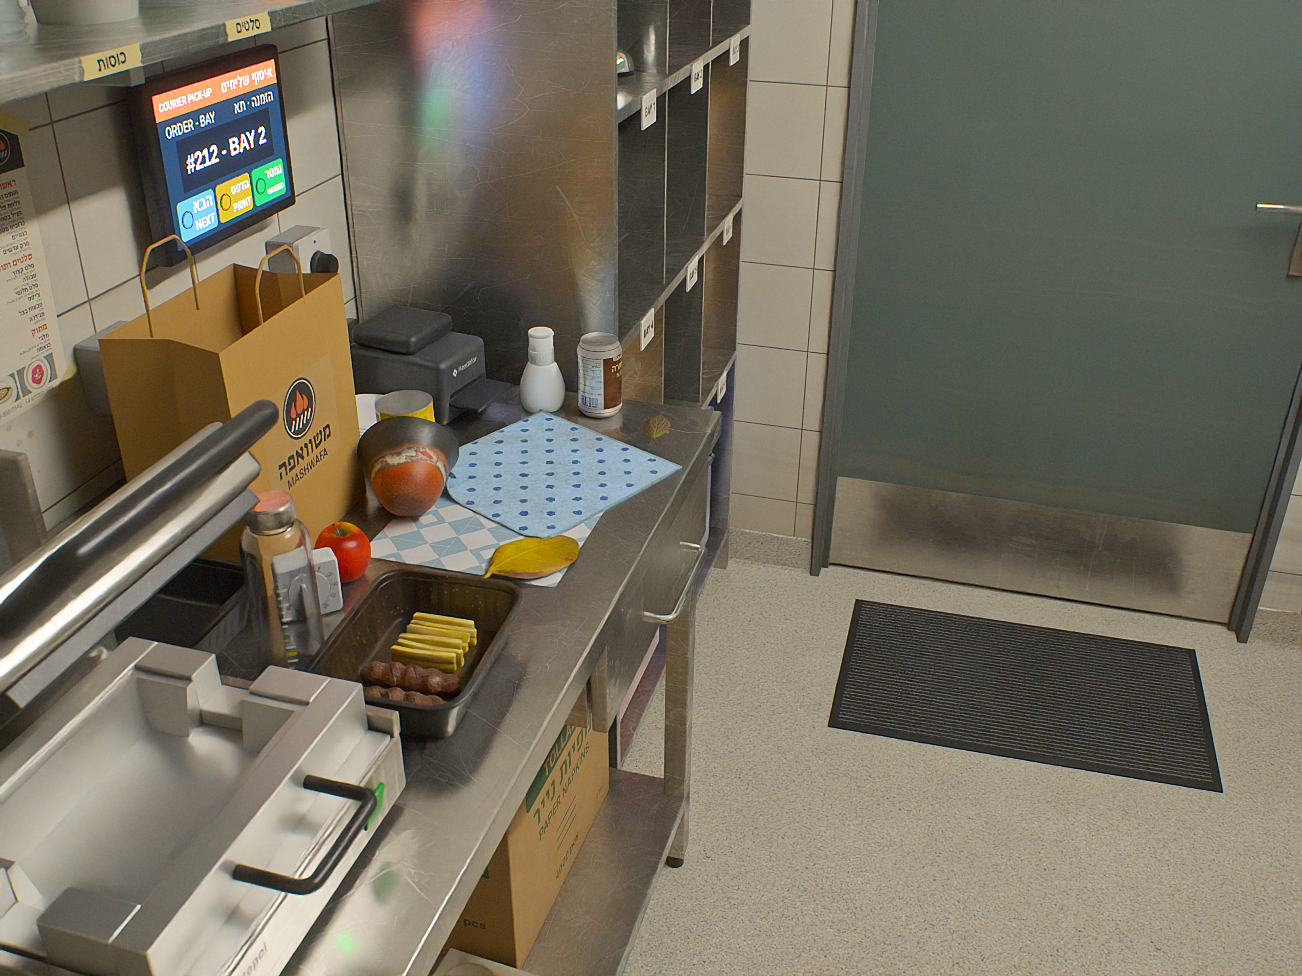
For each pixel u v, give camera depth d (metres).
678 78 2.010
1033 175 2.562
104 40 1.005
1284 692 2.695
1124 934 2.096
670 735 2.074
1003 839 2.296
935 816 2.349
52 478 1.352
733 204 2.607
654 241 2.115
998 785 2.427
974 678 2.725
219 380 1.253
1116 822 2.337
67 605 0.762
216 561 1.331
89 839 0.937
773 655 2.800
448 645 1.277
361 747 1.038
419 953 0.953
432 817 1.081
